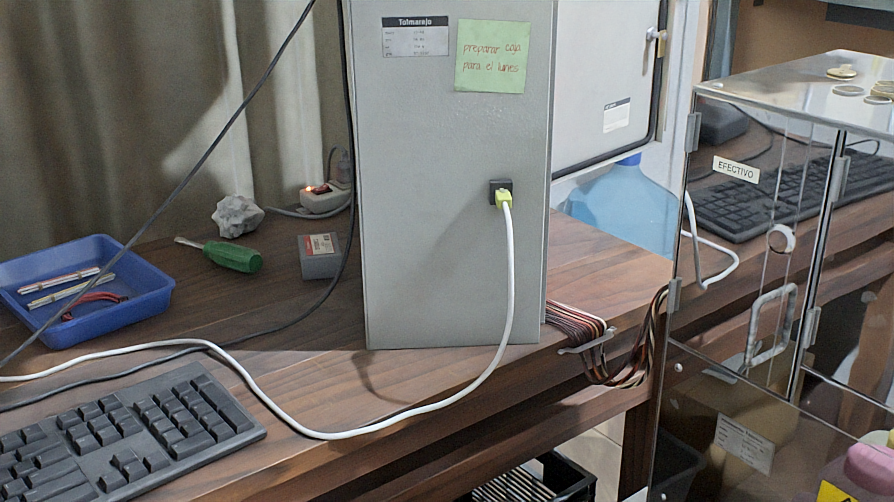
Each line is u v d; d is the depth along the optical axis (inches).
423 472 36.52
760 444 30.24
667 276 42.48
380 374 34.94
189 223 56.26
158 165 54.13
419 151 33.01
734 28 85.34
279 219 49.43
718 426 31.62
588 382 42.51
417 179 33.48
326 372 35.11
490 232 34.61
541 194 34.05
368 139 32.69
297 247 45.97
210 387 32.64
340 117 59.40
